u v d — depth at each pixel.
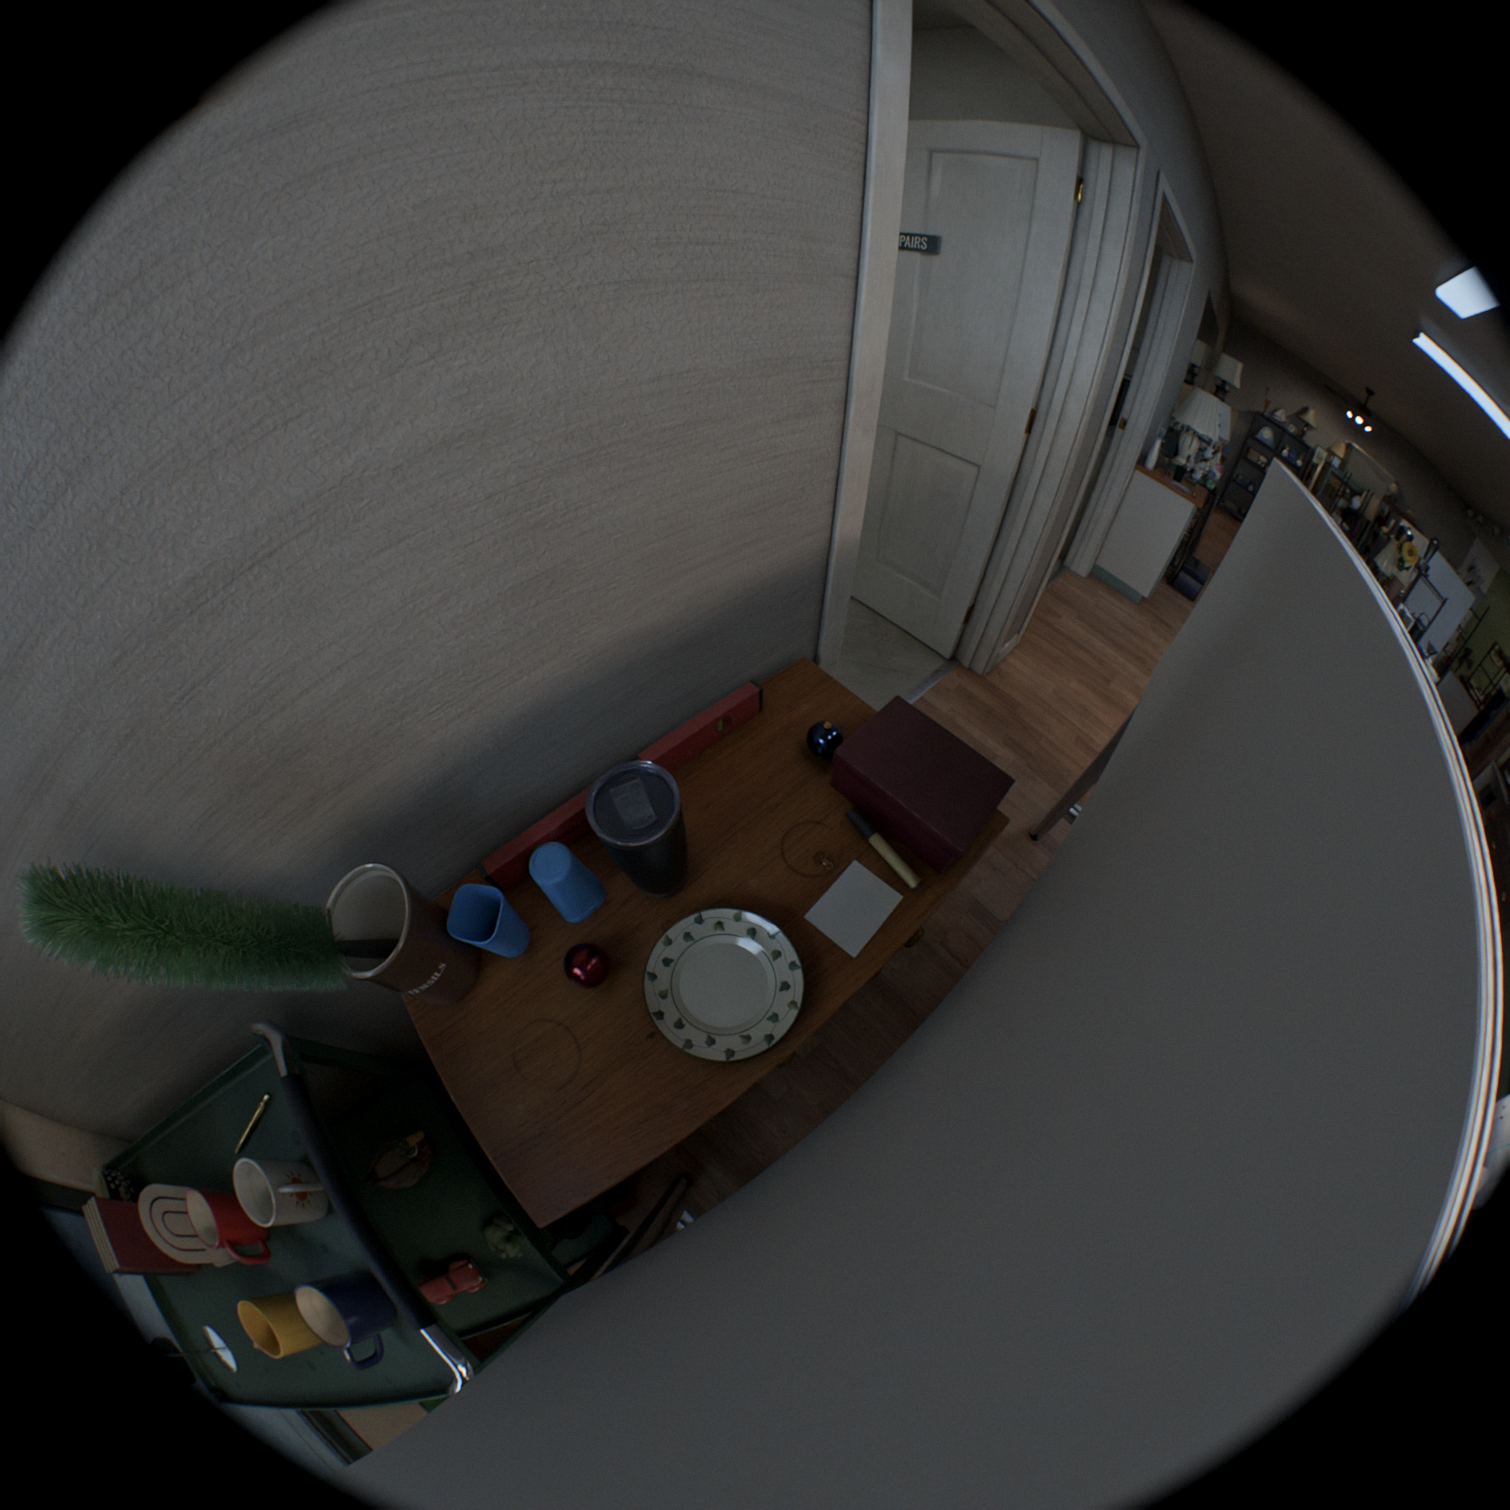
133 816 0.184
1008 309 0.940
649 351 0.331
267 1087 0.297
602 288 0.263
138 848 0.194
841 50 0.123
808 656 0.856
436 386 0.240
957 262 0.926
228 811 0.277
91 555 0.088
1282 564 0.262
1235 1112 0.057
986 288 0.933
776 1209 0.264
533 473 0.345
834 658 0.899
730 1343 0.104
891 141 0.234
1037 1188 0.101
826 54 0.127
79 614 0.094
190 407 0.108
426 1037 0.429
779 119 0.190
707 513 0.505
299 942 0.276
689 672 0.663
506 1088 0.408
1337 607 0.134
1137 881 0.254
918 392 1.352
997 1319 0.055
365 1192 0.431
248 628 0.232
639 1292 0.218
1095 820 0.526
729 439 0.454
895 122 0.212
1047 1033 0.208
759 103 0.169
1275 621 0.236
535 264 0.217
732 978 0.494
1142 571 2.258
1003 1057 0.232
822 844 0.607
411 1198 0.453
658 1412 0.060
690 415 0.405
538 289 0.234
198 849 0.257
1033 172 0.547
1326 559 0.163
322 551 0.252
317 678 0.303
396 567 0.309
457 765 0.475
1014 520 1.429
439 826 0.503
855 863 0.590
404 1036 0.683
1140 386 1.557
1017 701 1.854
